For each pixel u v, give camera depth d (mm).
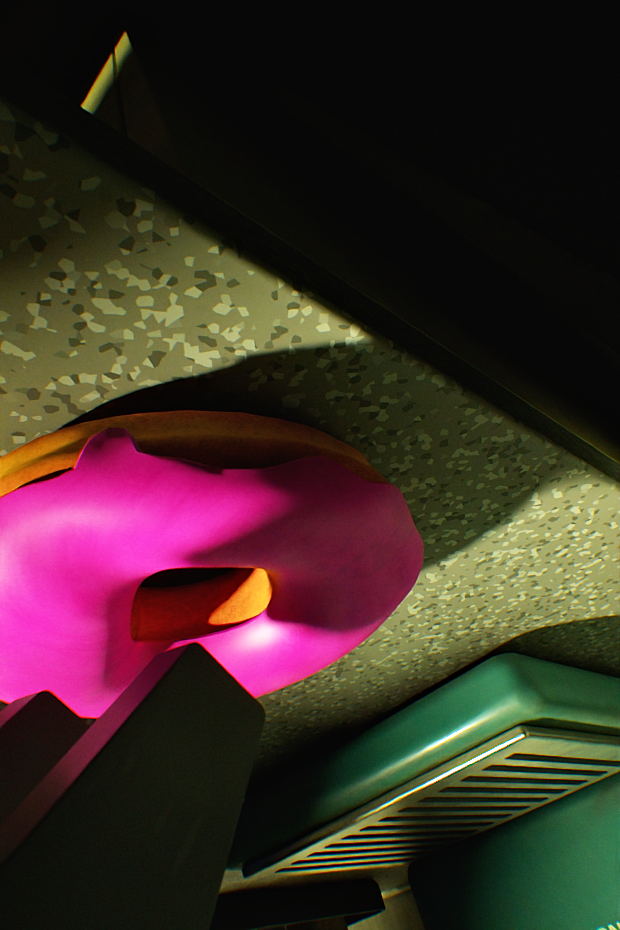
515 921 312
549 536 200
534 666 238
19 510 102
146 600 153
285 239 149
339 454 120
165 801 79
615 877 290
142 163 111
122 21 666
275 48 669
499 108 299
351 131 418
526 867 319
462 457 161
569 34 280
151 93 235
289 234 161
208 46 795
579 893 297
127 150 112
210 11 770
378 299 171
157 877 73
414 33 413
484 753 234
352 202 763
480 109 311
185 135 189
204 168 157
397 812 264
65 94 799
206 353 121
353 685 250
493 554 200
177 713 88
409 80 387
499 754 234
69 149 91
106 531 103
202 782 85
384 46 442
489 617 233
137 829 74
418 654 242
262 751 281
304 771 283
